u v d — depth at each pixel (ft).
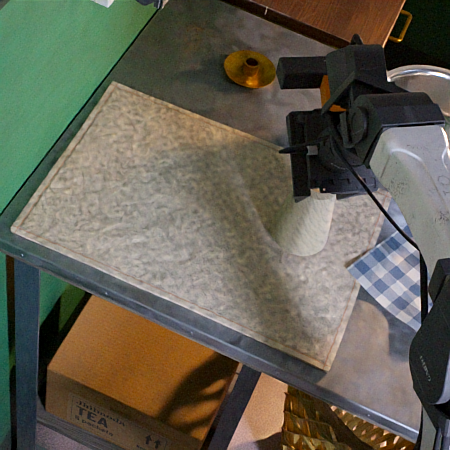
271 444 6.298
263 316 3.718
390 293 3.914
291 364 3.619
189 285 3.745
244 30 4.799
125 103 4.305
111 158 4.084
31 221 3.795
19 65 3.339
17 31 3.192
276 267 3.879
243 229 3.970
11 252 3.767
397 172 2.757
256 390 6.531
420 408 3.603
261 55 4.666
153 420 4.869
